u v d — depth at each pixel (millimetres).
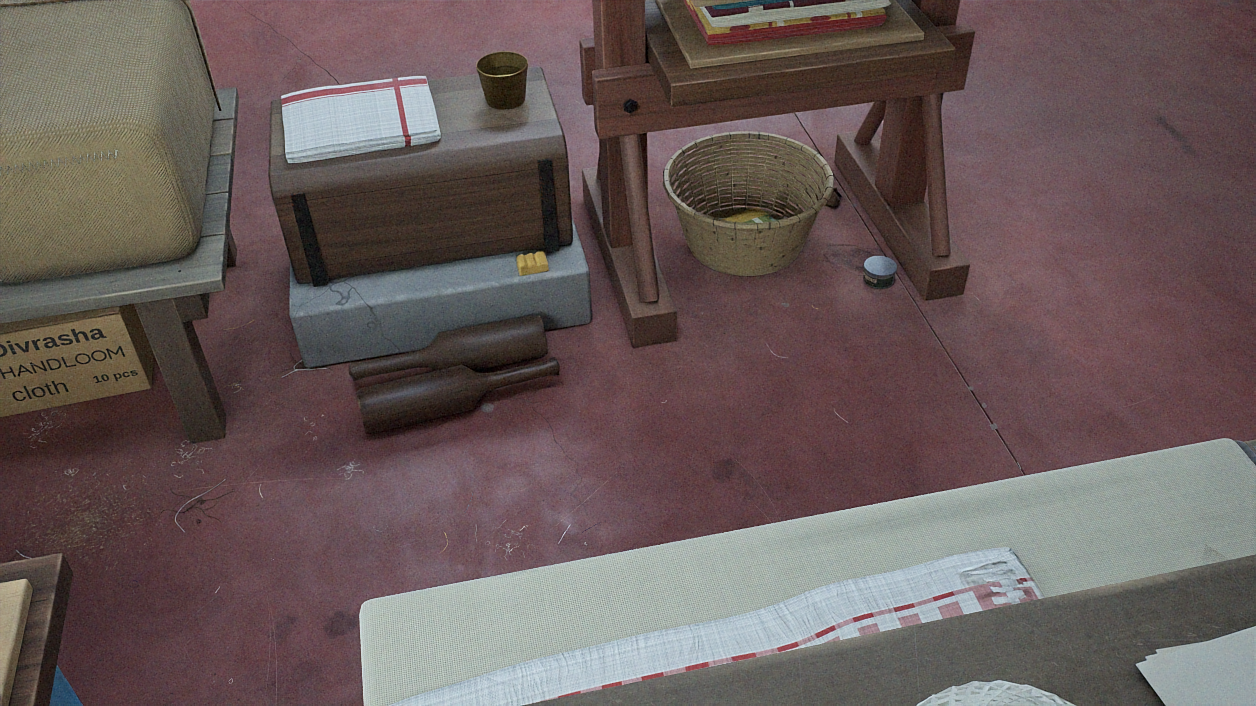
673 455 2276
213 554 2118
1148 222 2818
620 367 2471
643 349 2513
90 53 2070
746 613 1068
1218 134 3109
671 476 2235
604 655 1038
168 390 2450
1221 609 354
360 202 2323
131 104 1933
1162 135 3112
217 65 3533
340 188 2291
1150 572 1093
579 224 2867
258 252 2810
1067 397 2372
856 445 2285
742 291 2655
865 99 2467
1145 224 2812
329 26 3713
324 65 3517
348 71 3485
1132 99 3257
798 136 3150
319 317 2401
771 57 2237
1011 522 1142
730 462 2259
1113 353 2469
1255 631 345
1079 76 3361
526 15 3740
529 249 2507
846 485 2208
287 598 2041
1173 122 3160
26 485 2256
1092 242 2763
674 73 2205
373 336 2465
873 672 341
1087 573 1094
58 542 2148
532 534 2136
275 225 2893
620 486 2219
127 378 2421
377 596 2040
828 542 1129
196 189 2100
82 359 2360
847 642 349
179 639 1982
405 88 2447
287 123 2358
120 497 2227
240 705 1884
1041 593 1072
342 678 1917
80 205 1963
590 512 2172
